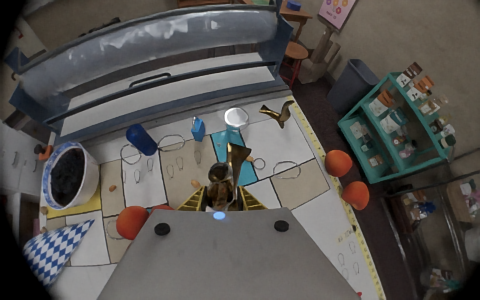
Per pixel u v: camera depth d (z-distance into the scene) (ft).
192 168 1.112
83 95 1.225
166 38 0.953
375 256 3.205
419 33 2.508
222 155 1.203
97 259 0.607
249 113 1.440
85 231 0.655
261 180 1.154
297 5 4.391
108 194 0.868
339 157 1.104
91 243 0.649
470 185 1.630
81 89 1.769
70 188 0.614
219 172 0.268
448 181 1.845
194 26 0.989
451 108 2.277
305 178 1.211
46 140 1.531
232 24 1.089
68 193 0.597
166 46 1.004
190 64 1.657
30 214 1.535
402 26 2.872
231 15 1.065
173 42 1.002
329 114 5.596
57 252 0.437
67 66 0.664
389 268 2.979
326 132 5.154
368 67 4.442
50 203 0.518
